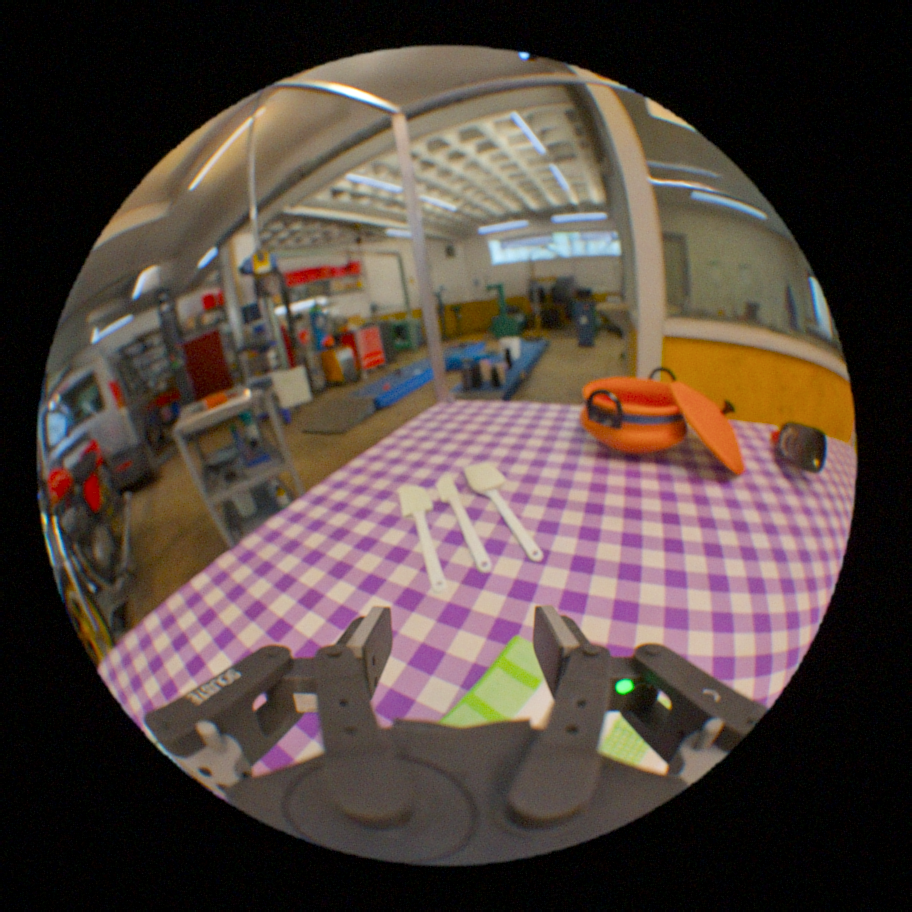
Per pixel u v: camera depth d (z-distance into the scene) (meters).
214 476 1.382
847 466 0.299
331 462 2.667
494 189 5.363
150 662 0.244
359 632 0.097
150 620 0.314
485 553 0.399
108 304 3.567
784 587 0.218
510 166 4.192
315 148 2.142
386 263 8.823
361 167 3.177
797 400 0.626
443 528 0.469
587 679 0.059
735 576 0.272
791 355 0.587
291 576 0.408
